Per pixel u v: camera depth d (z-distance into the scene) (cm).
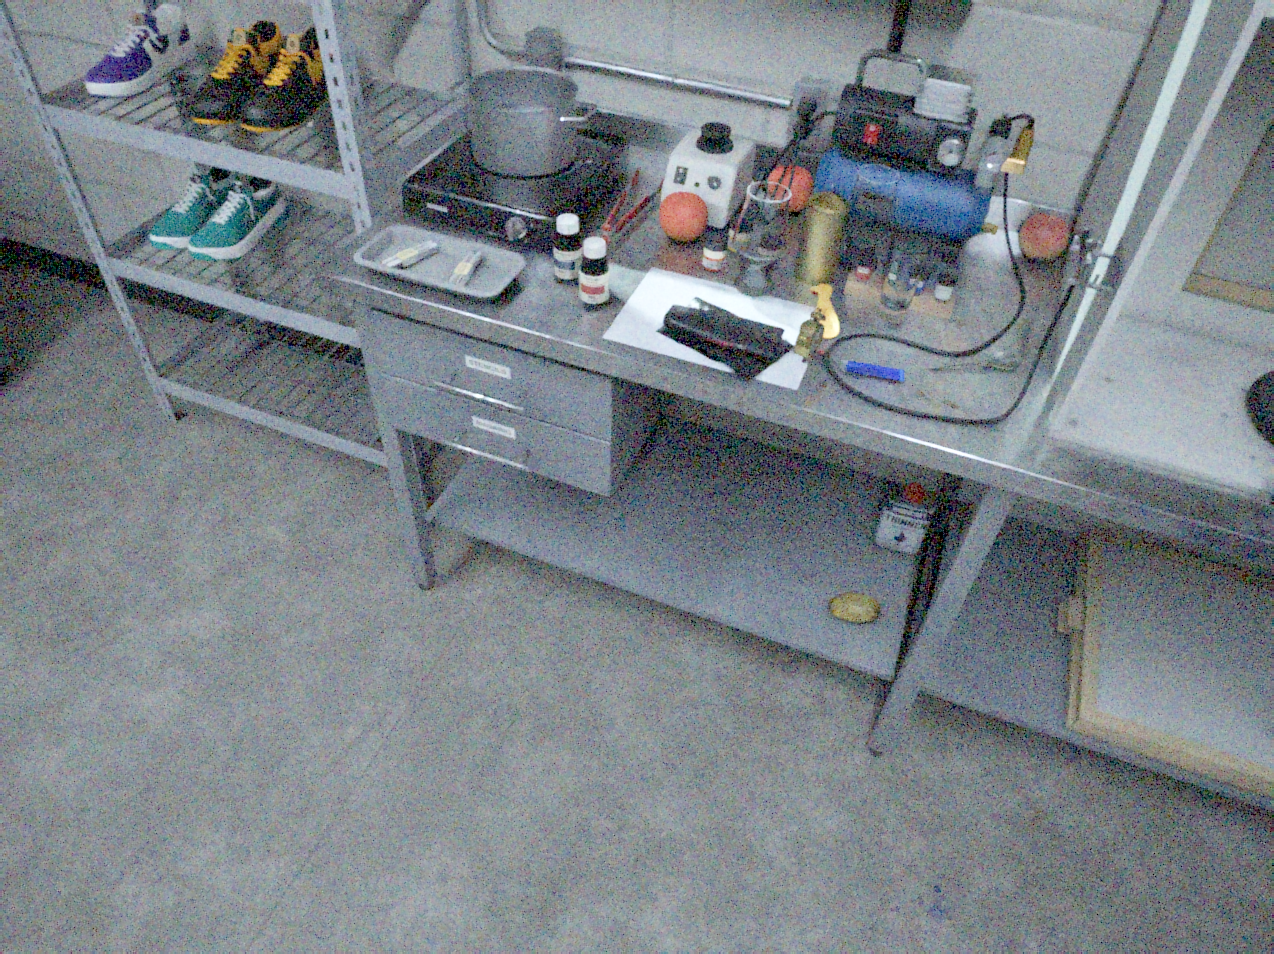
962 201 144.0
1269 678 167.9
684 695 188.0
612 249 149.4
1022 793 175.5
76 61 220.8
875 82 154.2
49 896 153.3
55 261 281.1
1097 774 178.9
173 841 161.4
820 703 188.0
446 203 149.2
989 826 170.4
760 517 197.6
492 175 152.4
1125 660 169.6
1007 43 142.4
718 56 161.4
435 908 155.6
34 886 154.3
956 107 135.6
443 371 150.0
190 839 161.8
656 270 145.3
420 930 152.9
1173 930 157.7
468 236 150.4
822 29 151.6
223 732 177.1
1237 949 155.6
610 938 153.5
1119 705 162.6
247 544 211.3
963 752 181.3
